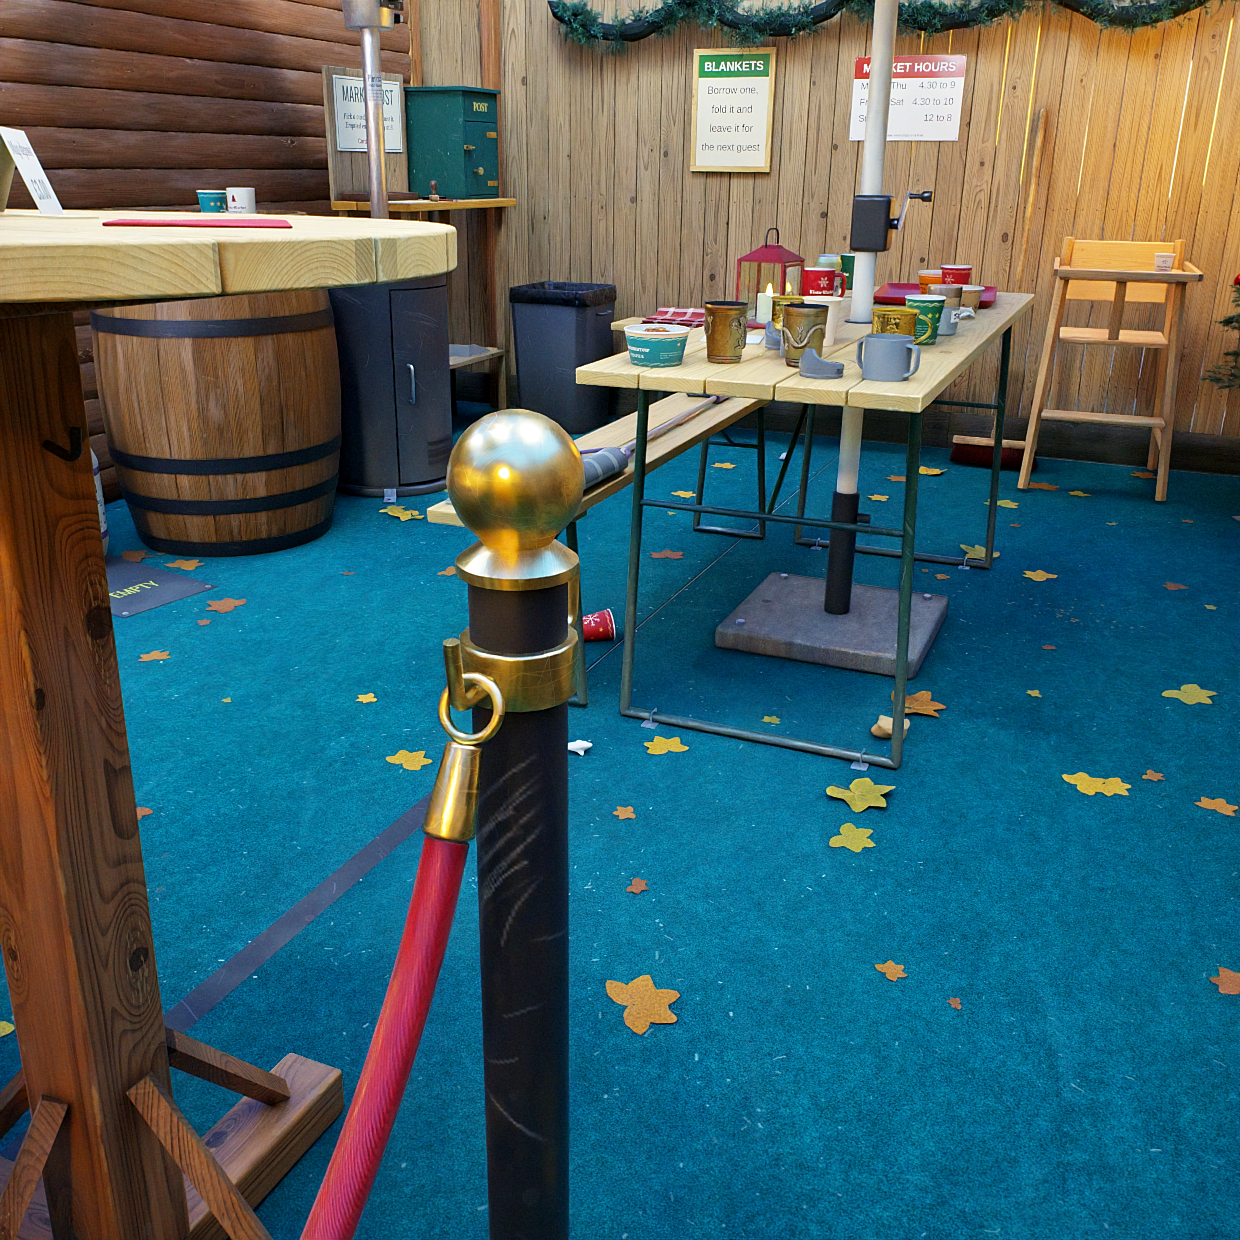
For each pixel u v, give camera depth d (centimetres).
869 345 198.4
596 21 489.3
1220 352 447.8
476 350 516.0
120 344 329.6
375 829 209.7
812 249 495.8
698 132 497.7
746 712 256.1
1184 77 424.8
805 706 259.3
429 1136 143.8
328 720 250.4
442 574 339.9
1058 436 480.3
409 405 409.8
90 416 393.2
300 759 234.0
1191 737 247.0
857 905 189.6
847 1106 149.0
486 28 514.5
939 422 497.4
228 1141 133.5
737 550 363.9
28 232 67.2
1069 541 376.2
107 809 102.1
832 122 476.8
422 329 404.3
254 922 183.8
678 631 300.2
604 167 519.9
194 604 314.9
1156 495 419.1
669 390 203.3
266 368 334.2
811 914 187.2
